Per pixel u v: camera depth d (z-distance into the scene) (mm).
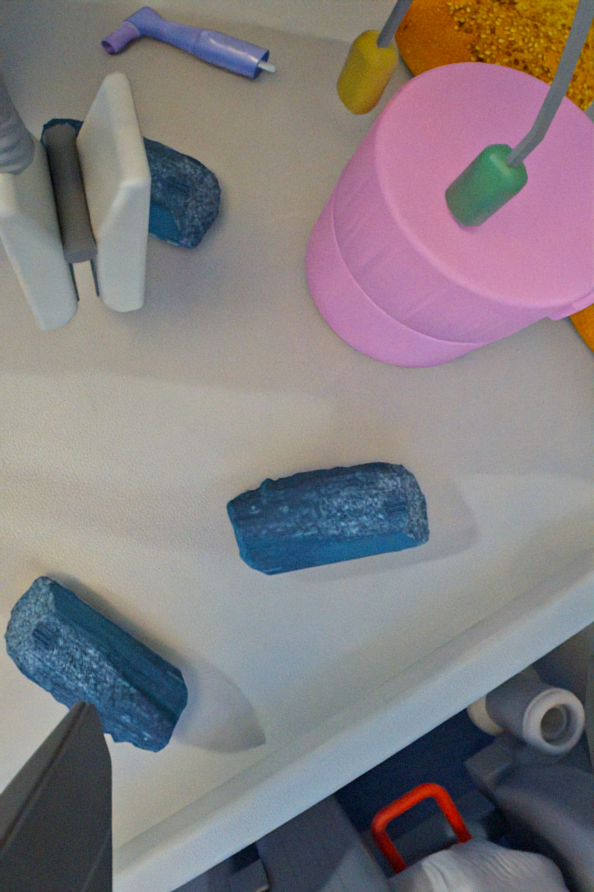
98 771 108
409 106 130
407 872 643
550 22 168
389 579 228
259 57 176
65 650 195
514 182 111
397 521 207
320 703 231
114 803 224
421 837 785
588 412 231
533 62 173
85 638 196
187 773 227
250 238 200
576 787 553
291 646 226
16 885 80
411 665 234
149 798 226
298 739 229
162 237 186
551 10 166
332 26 188
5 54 170
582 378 228
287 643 226
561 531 237
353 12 188
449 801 694
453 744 1326
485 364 221
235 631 222
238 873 688
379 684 234
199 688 223
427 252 138
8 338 192
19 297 190
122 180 94
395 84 197
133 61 180
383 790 1316
